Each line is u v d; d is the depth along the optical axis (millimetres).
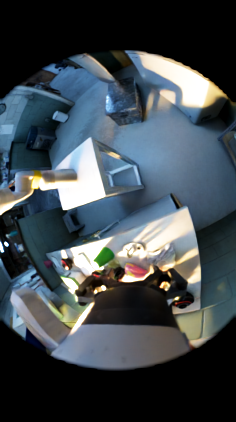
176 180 977
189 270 296
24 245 1031
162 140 911
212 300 180
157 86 453
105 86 859
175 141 838
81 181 486
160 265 338
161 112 760
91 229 1824
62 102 1058
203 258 545
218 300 145
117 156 689
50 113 1175
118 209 1442
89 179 458
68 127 1535
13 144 1091
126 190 651
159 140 929
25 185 255
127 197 1331
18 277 2045
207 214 854
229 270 239
